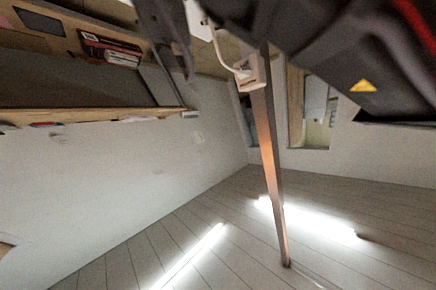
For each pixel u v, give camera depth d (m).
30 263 1.057
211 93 2.210
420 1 0.065
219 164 2.654
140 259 1.287
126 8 0.819
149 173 1.649
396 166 1.709
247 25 0.087
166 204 1.894
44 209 1.069
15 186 0.953
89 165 1.228
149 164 1.632
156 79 1.545
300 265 1.032
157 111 1.169
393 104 0.113
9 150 0.914
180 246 1.363
